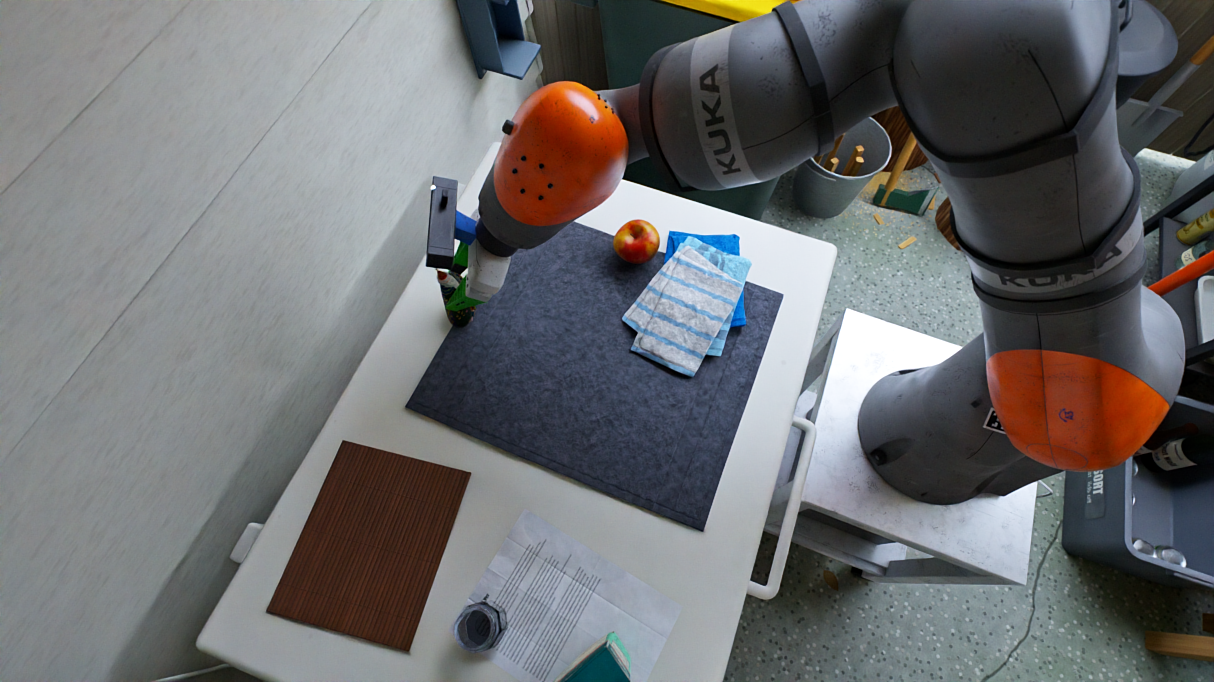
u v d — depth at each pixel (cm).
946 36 36.7
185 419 71.9
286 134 72.1
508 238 65.2
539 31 125.5
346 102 79.4
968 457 80.3
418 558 71.7
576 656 68.0
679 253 83.6
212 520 82.0
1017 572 90.1
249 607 69.8
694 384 81.0
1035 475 85.9
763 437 78.7
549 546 72.8
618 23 114.0
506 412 79.2
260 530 74.8
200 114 60.1
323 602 69.7
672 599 70.6
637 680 67.1
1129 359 52.9
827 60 44.7
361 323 99.8
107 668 71.3
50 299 52.3
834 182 172.8
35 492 57.0
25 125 46.1
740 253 90.1
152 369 64.5
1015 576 89.8
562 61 143.4
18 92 45.1
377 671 67.3
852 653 142.9
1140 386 54.4
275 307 79.9
